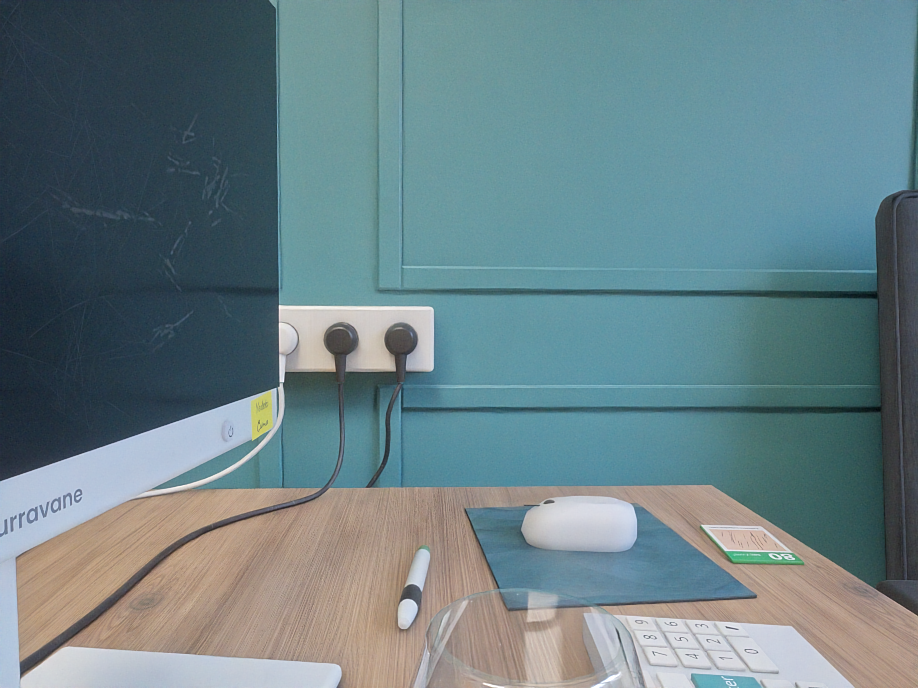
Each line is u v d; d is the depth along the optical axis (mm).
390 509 703
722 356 860
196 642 427
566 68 825
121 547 589
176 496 744
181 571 538
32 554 572
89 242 303
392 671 395
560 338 847
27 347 267
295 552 581
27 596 491
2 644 305
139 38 340
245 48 466
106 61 314
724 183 845
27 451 267
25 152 264
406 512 693
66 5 286
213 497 741
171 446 379
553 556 568
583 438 857
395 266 823
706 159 842
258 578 526
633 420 859
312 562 559
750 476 872
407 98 818
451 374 843
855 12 840
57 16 281
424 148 823
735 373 862
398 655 413
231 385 452
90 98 303
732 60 835
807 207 853
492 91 822
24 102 263
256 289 491
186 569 542
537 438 854
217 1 424
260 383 501
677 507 716
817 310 862
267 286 512
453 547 595
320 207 821
